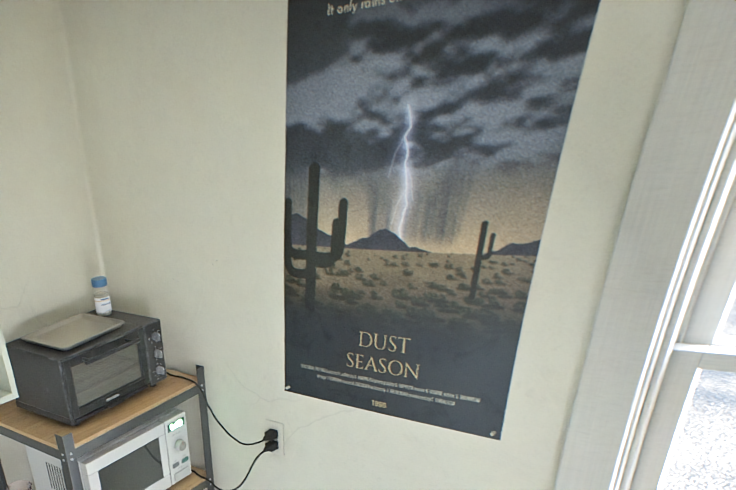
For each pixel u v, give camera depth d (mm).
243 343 2116
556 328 1513
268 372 2096
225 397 2272
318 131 1682
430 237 1601
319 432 2059
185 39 1835
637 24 1266
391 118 1560
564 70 1342
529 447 1657
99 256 2402
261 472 2308
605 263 1414
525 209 1461
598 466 1559
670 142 1275
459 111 1470
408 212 1612
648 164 1303
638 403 1478
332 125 1653
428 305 1665
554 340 1525
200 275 2121
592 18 1296
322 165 1707
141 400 2163
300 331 1948
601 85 1320
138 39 1935
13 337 2251
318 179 1727
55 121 2158
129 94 2029
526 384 1600
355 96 1594
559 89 1356
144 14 1892
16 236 2163
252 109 1778
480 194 1502
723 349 1420
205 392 2288
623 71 1296
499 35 1384
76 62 2120
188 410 2432
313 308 1885
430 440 1819
